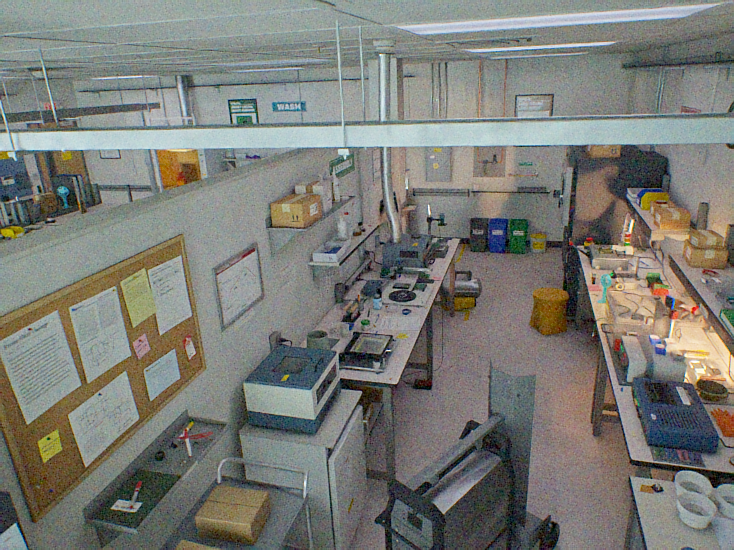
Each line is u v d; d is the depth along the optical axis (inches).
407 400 177.60
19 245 63.61
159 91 359.85
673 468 93.18
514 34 113.59
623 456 147.58
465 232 337.41
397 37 107.57
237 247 108.52
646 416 99.80
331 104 331.81
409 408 173.25
